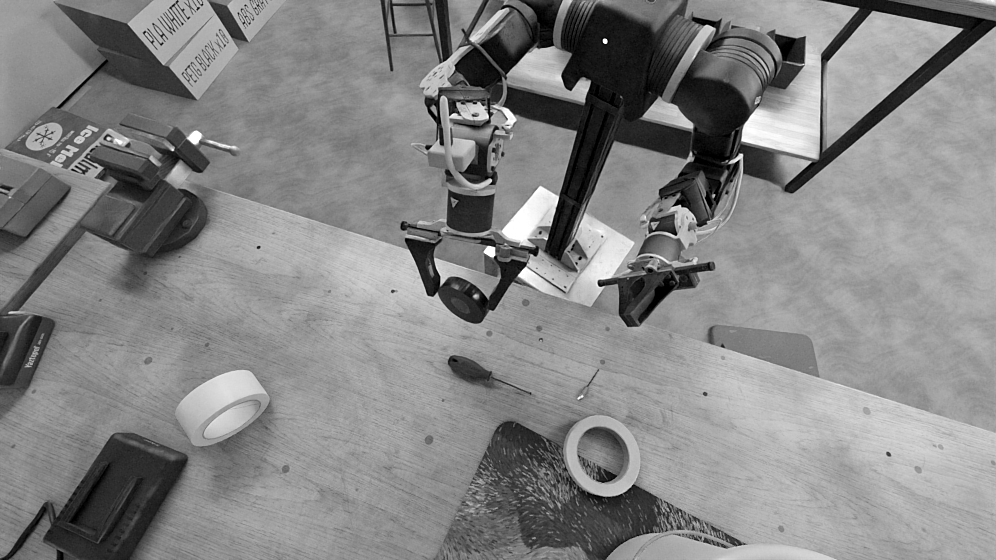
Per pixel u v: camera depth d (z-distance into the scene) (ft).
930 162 6.395
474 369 2.092
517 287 2.362
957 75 7.168
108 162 2.122
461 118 1.373
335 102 6.907
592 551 1.830
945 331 5.289
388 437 2.035
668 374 2.161
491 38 1.879
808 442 2.026
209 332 2.253
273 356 2.200
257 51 7.412
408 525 1.882
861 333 5.278
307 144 6.539
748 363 2.185
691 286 2.006
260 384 2.018
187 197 2.528
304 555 1.835
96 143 6.069
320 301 2.327
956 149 6.500
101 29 6.023
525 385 2.138
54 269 2.408
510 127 1.402
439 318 2.286
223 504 1.916
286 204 6.078
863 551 1.841
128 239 2.184
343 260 2.433
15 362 2.074
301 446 2.018
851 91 7.012
